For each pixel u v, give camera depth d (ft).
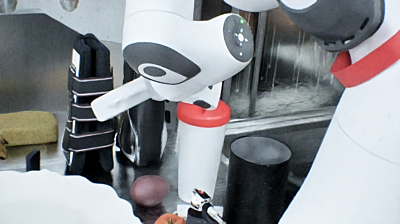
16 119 4.608
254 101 5.241
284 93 5.457
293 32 5.241
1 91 4.842
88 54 3.932
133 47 2.807
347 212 1.872
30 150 4.512
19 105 4.954
